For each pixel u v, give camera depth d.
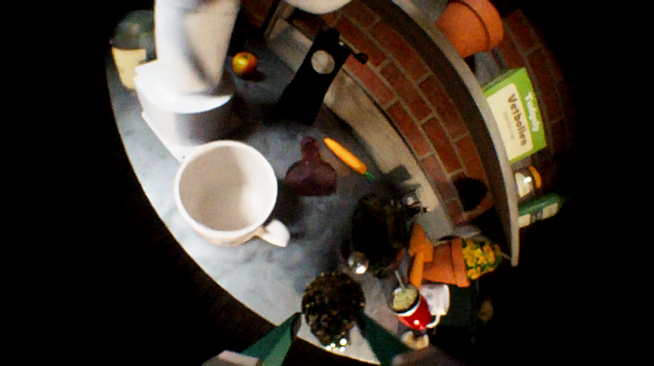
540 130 0.124
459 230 0.473
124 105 0.098
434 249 0.418
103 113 0.355
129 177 0.476
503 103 0.155
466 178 0.392
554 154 0.160
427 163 0.446
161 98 0.094
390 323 0.246
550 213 0.155
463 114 0.274
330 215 0.275
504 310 0.502
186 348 0.334
